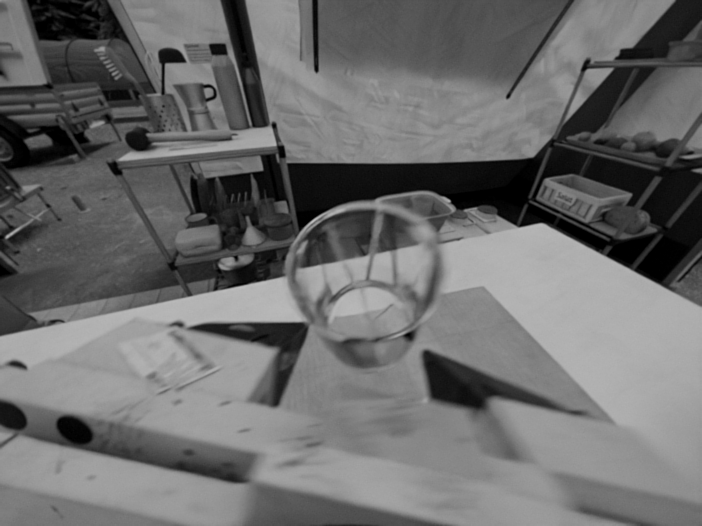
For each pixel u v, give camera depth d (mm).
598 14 1140
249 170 1663
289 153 1640
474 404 81
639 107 1324
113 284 1549
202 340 71
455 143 1699
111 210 2387
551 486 51
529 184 2049
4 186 1810
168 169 3333
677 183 1270
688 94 1160
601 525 55
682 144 862
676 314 357
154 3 1012
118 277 1600
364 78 1330
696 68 1120
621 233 1073
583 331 339
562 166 1767
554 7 1072
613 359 307
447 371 105
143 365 58
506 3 1046
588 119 1545
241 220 1209
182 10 1049
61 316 1354
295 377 296
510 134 1694
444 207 1324
